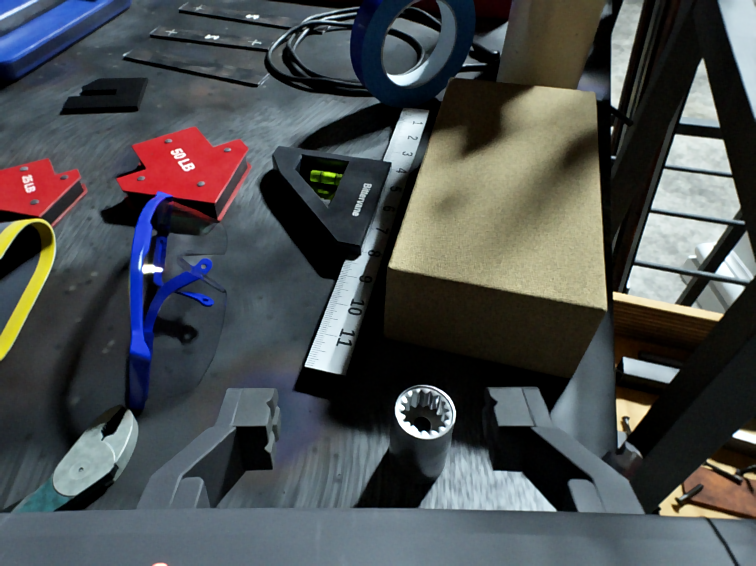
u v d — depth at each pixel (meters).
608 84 0.558
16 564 0.107
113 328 0.345
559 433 0.139
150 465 0.282
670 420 0.282
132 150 0.485
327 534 0.108
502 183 0.342
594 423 0.296
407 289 0.298
